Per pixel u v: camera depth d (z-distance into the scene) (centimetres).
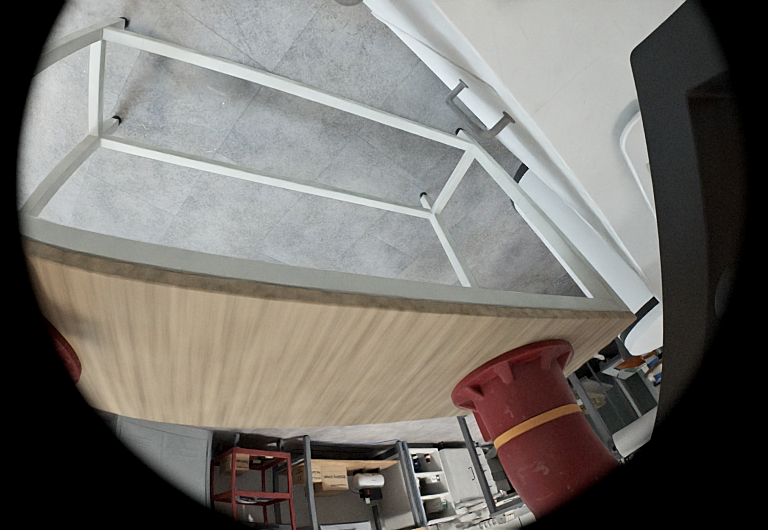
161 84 80.9
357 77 91.6
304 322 29.0
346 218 120.4
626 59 21.3
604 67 21.4
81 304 22.5
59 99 75.2
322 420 43.7
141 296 23.3
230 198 105.2
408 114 101.4
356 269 137.6
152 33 73.5
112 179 92.2
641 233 35.0
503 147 116.7
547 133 23.6
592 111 23.4
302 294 28.0
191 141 91.6
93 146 70.1
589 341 48.3
